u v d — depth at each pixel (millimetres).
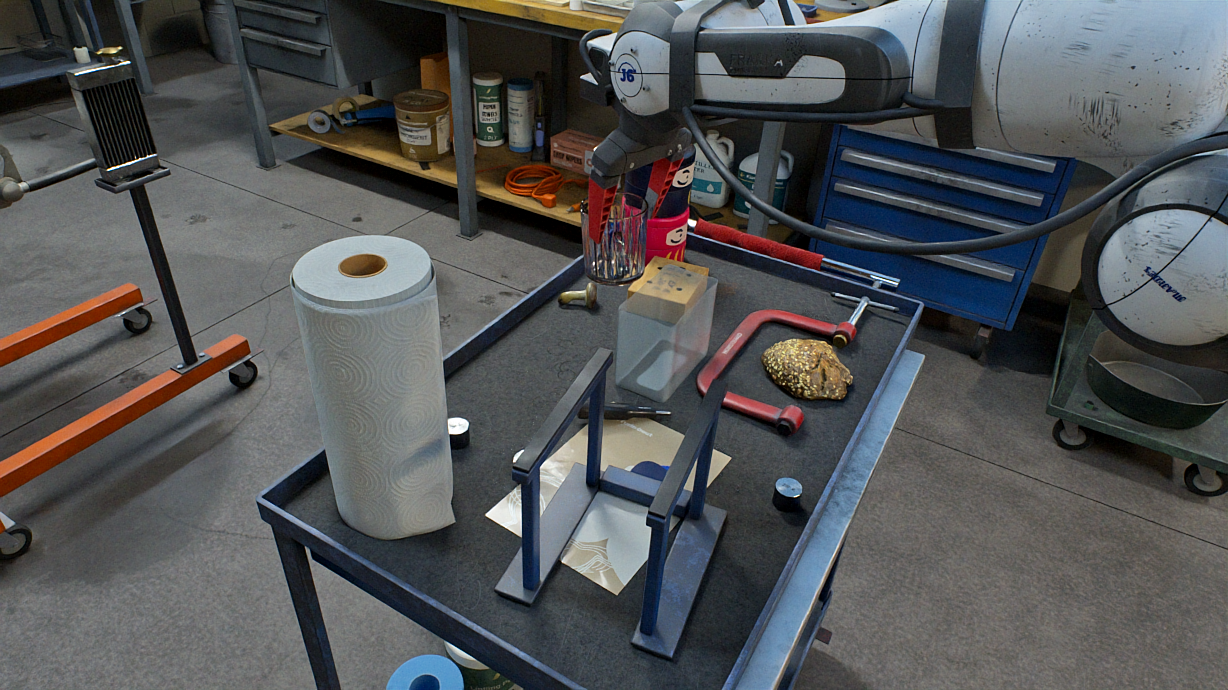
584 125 3392
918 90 494
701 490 804
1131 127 428
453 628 711
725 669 698
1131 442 2210
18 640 1565
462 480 874
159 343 2396
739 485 886
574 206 2854
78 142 3650
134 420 2108
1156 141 429
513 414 970
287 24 3015
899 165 2283
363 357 674
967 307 2409
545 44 3303
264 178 3412
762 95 552
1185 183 370
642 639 710
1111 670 1614
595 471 850
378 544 796
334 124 3400
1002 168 2176
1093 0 428
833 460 927
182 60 4757
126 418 1930
